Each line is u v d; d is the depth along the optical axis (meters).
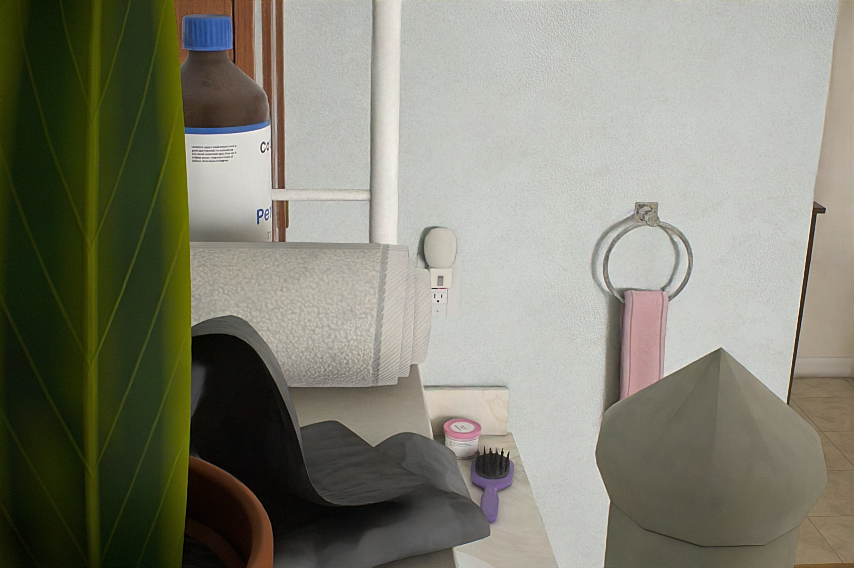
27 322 0.218
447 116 2.018
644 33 1.999
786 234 2.137
